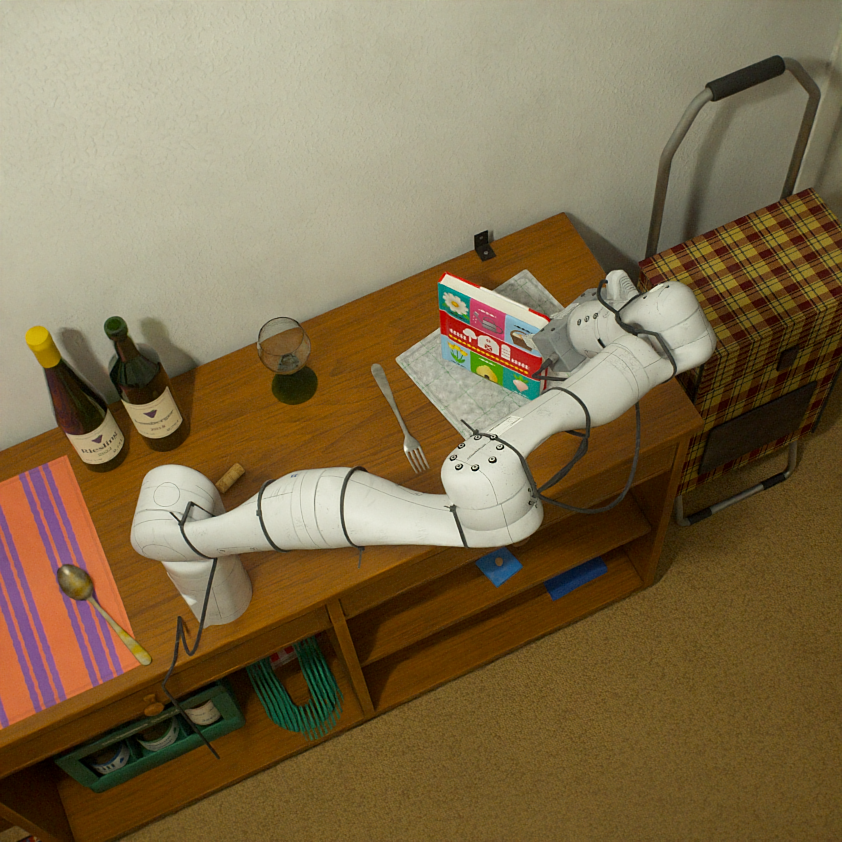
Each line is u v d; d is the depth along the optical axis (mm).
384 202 1938
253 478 1938
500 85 1837
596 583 2510
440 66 1751
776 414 2374
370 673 2454
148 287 1858
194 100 1606
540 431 1395
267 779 2441
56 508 1935
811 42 2084
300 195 1841
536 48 1806
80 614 1852
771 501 2643
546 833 2361
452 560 1959
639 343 1480
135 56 1509
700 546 2607
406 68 1725
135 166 1653
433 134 1860
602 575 2517
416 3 1637
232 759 2393
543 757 2427
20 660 1824
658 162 2173
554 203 2137
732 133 2200
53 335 1851
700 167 2243
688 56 1972
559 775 2409
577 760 2420
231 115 1655
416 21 1663
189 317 1957
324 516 1457
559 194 2123
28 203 1623
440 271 2093
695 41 1950
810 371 2299
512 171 2015
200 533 1527
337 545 1480
